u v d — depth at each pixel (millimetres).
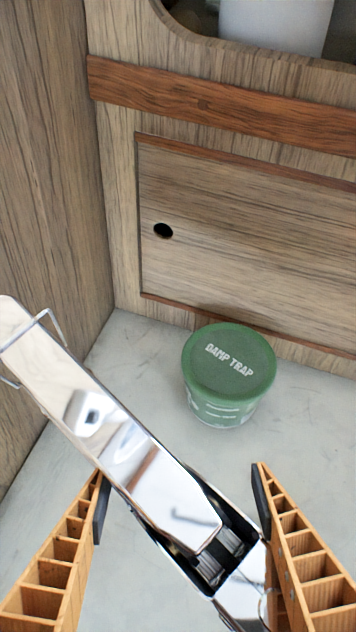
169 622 458
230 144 447
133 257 605
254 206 495
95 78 435
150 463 173
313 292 555
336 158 423
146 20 392
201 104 419
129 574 482
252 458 564
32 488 530
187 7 581
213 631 455
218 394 520
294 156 435
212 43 394
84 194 504
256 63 388
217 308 632
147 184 521
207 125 434
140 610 463
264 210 495
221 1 431
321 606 133
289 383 631
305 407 610
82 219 517
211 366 542
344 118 388
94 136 489
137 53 414
